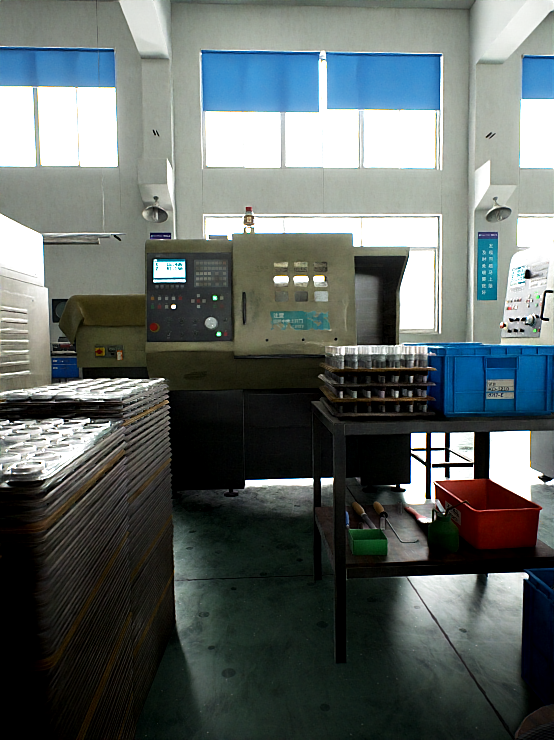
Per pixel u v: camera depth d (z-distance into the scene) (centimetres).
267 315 252.8
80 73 876.6
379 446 279.7
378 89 904.1
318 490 179.6
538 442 302.2
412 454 295.8
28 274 218.6
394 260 311.3
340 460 131.3
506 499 158.8
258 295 253.2
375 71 901.9
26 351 213.7
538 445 302.2
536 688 121.6
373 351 144.9
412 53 899.6
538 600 120.2
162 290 252.7
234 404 274.1
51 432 87.0
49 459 68.0
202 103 897.6
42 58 871.9
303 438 281.3
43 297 234.8
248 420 279.1
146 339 251.6
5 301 197.6
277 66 892.8
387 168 922.4
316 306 254.3
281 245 255.3
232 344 253.6
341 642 134.3
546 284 267.7
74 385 128.5
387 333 329.7
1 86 870.8
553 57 912.7
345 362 149.2
